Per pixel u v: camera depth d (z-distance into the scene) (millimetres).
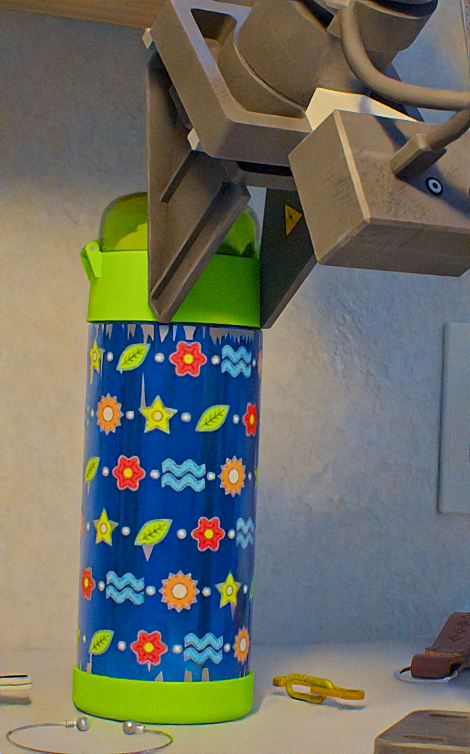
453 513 1072
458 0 1081
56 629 946
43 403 943
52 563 945
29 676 760
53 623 945
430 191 624
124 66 968
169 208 719
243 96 675
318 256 623
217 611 729
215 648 729
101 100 961
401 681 867
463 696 826
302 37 654
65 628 949
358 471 1042
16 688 746
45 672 854
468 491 1075
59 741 675
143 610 722
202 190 700
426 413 1067
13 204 935
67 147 951
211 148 652
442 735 610
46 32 945
